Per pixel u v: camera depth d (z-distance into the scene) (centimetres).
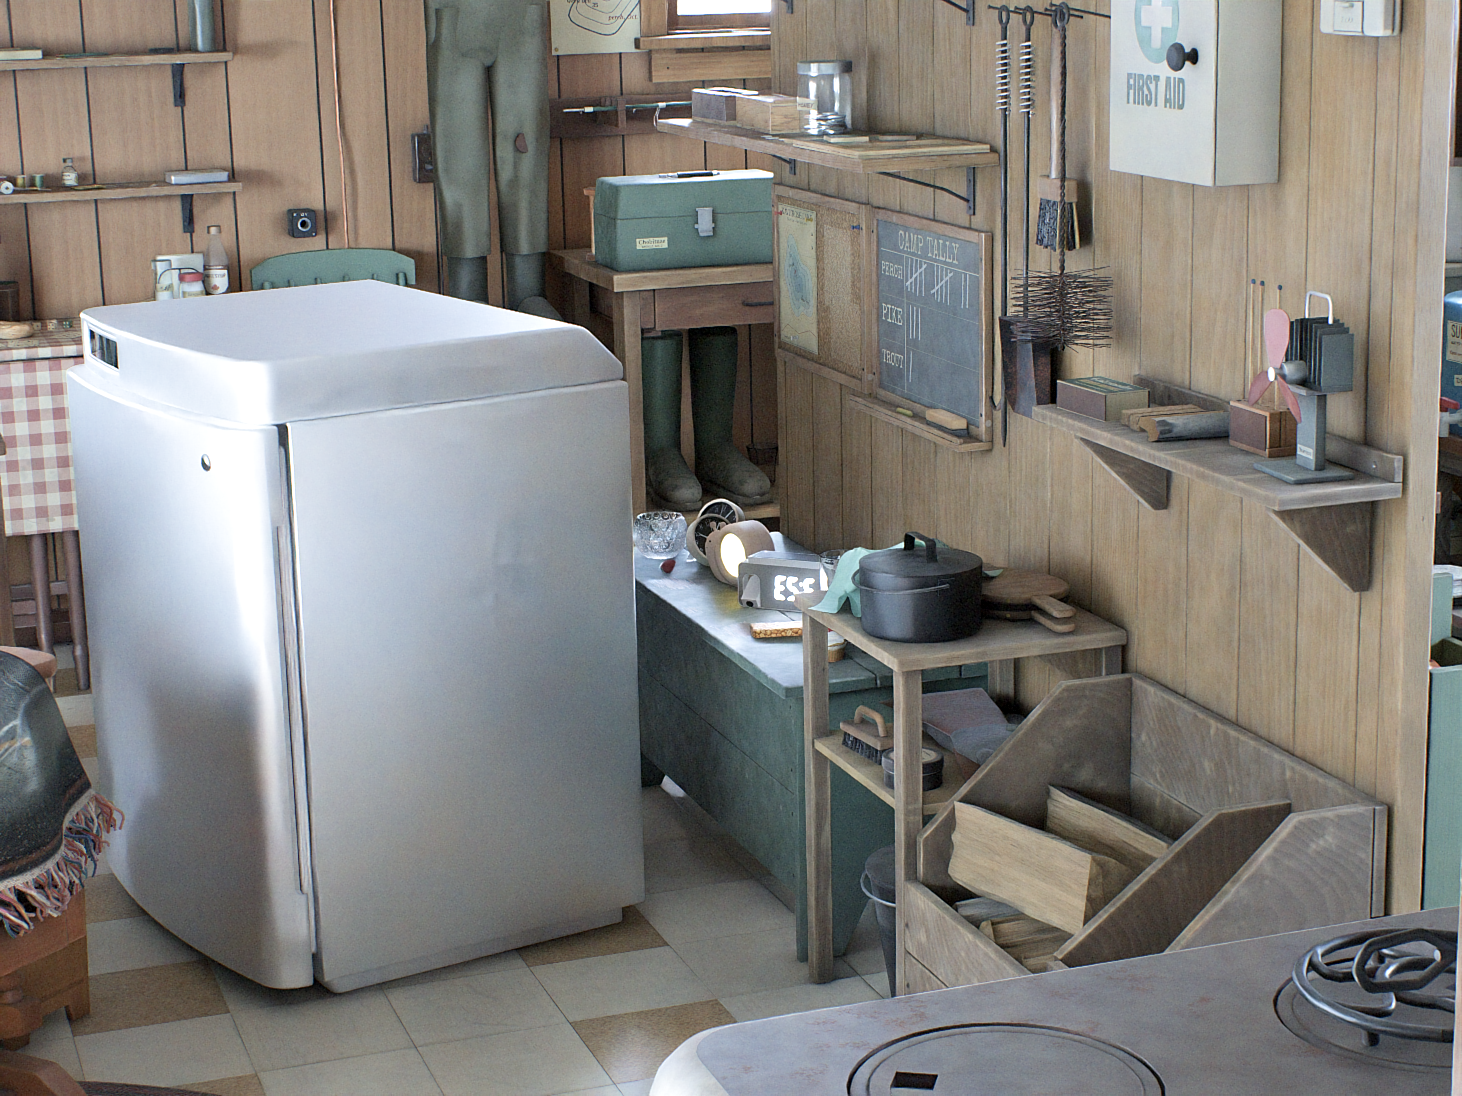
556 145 617.9
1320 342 295.6
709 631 426.3
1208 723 340.7
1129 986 165.5
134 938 423.9
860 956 409.4
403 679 392.4
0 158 577.2
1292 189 313.8
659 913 429.2
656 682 466.6
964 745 374.1
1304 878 304.1
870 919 424.5
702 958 410.1
